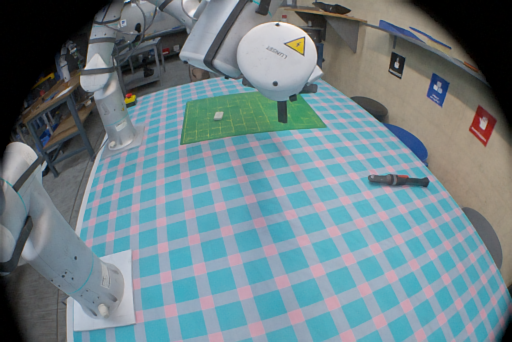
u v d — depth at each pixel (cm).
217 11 21.6
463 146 95.1
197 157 80.9
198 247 58.8
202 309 49.2
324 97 113.1
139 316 47.4
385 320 45.9
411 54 102.6
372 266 54.5
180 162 79.7
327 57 196.3
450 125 99.6
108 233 61.7
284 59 23.1
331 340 44.4
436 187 71.9
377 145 85.9
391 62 123.7
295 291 51.6
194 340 44.8
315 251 57.6
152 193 70.9
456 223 61.6
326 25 170.4
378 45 126.4
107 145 90.8
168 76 369.9
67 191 183.3
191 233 61.4
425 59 94.0
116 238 60.6
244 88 120.6
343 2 130.0
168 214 65.5
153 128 97.1
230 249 58.4
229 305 49.8
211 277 53.9
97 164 84.2
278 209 65.8
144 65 320.2
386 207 65.9
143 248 58.6
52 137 179.3
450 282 49.5
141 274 54.0
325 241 59.3
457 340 39.3
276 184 71.6
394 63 121.5
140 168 79.1
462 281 49.1
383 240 58.9
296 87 26.4
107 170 80.3
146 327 45.9
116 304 47.0
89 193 72.8
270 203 67.1
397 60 117.3
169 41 467.6
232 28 23.1
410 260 54.7
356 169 76.1
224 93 116.9
